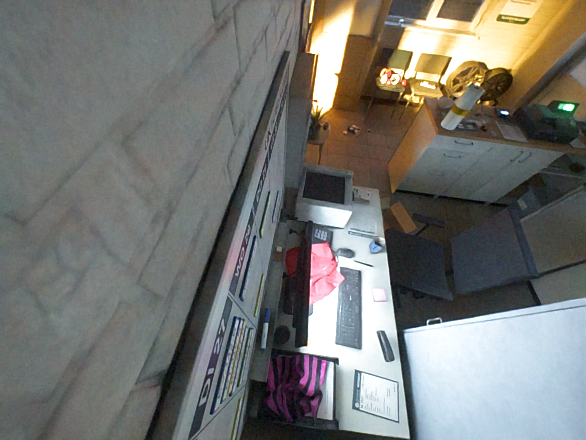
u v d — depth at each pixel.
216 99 0.213
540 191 2.223
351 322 1.210
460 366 0.840
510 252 1.213
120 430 0.143
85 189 0.097
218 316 0.272
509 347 0.673
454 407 0.841
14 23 0.065
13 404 0.082
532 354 0.611
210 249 0.255
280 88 0.496
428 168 2.337
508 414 0.650
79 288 0.099
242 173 0.336
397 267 1.656
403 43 3.210
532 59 3.008
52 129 0.079
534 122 1.945
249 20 0.278
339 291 1.293
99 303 0.111
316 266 1.373
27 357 0.082
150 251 0.149
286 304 1.238
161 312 0.174
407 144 2.533
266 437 0.919
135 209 0.127
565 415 0.526
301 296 0.908
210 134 0.216
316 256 1.420
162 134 0.141
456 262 1.557
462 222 2.594
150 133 0.130
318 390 0.946
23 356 0.081
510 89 3.278
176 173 0.163
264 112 0.427
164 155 0.146
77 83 0.085
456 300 2.080
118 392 0.135
